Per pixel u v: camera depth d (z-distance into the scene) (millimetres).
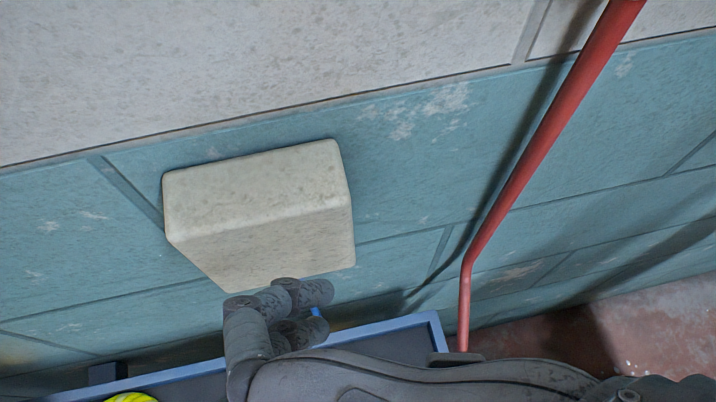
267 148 270
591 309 1309
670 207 586
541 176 398
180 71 202
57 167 242
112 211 294
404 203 386
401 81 242
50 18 164
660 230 692
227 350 143
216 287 473
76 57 182
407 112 268
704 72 299
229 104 228
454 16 208
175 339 634
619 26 205
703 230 768
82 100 203
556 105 265
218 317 579
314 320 192
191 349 714
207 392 550
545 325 1295
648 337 1274
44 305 415
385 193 360
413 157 318
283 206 250
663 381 81
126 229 320
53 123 212
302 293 187
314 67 218
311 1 184
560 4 215
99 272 376
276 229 262
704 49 275
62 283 379
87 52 181
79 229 305
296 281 190
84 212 288
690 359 1247
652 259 910
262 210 250
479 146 325
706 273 1340
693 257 1014
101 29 173
